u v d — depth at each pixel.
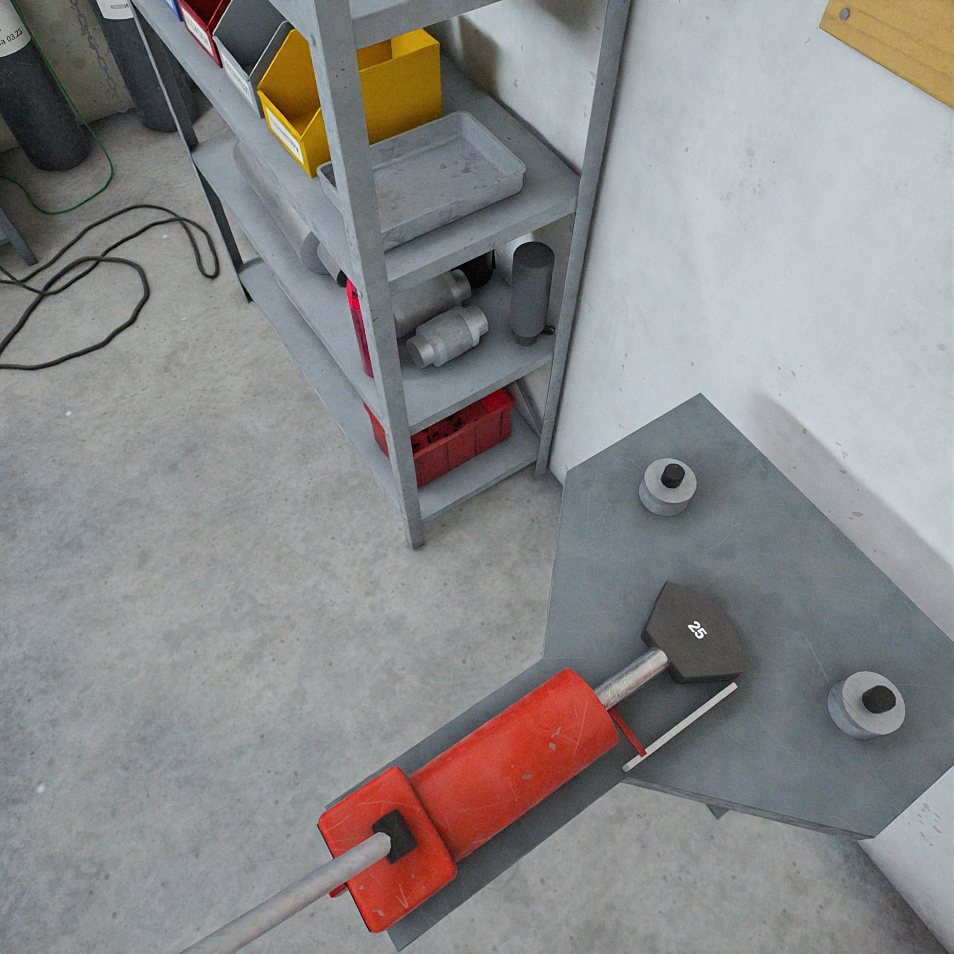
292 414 1.897
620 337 1.235
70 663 1.557
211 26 1.160
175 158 2.435
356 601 1.633
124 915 1.321
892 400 0.814
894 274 0.735
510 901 1.336
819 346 0.867
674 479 0.787
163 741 1.477
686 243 0.978
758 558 0.798
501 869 0.642
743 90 0.782
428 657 1.569
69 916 1.320
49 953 1.291
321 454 1.834
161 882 1.348
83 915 1.321
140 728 1.489
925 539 0.872
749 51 0.753
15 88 2.139
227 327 2.051
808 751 0.694
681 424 0.889
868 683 0.695
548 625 0.757
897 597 0.775
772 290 0.887
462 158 1.094
